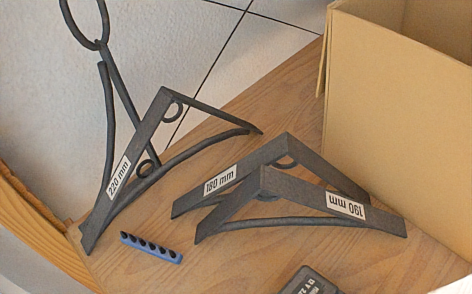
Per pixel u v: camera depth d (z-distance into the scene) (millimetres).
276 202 390
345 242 346
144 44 424
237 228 344
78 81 380
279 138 304
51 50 334
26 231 355
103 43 291
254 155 321
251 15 537
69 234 414
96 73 394
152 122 335
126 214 404
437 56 212
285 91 514
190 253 361
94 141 440
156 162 422
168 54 460
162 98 333
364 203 326
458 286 289
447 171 265
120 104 443
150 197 417
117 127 458
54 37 329
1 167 307
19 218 340
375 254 331
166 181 430
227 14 499
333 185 323
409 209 336
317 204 291
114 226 394
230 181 330
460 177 256
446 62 209
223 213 320
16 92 326
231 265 346
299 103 493
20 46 304
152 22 415
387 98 275
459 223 285
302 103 492
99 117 428
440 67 216
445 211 293
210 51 514
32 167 384
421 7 352
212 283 335
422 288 297
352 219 304
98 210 365
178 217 393
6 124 333
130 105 343
